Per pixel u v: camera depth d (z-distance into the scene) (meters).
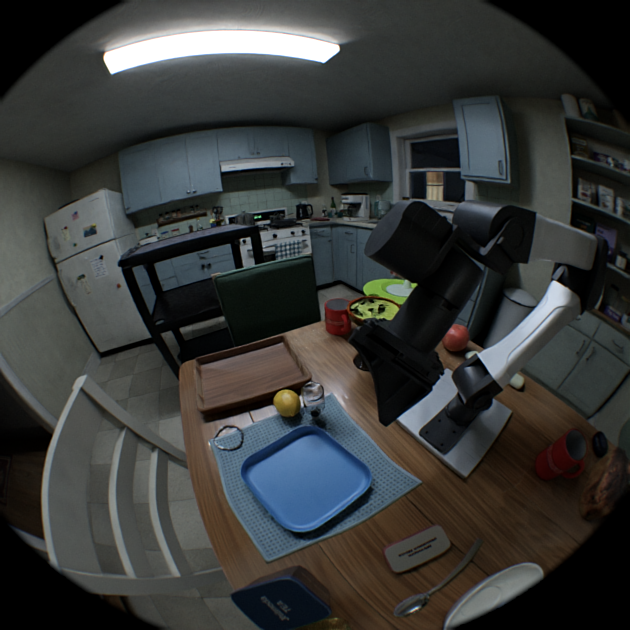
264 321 0.901
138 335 1.732
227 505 0.225
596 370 0.444
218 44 0.342
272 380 0.491
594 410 0.383
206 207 2.151
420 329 0.183
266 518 0.208
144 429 0.341
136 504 0.513
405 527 0.167
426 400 0.382
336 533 0.179
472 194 1.298
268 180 2.297
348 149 2.007
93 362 1.447
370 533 0.171
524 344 0.209
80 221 1.051
